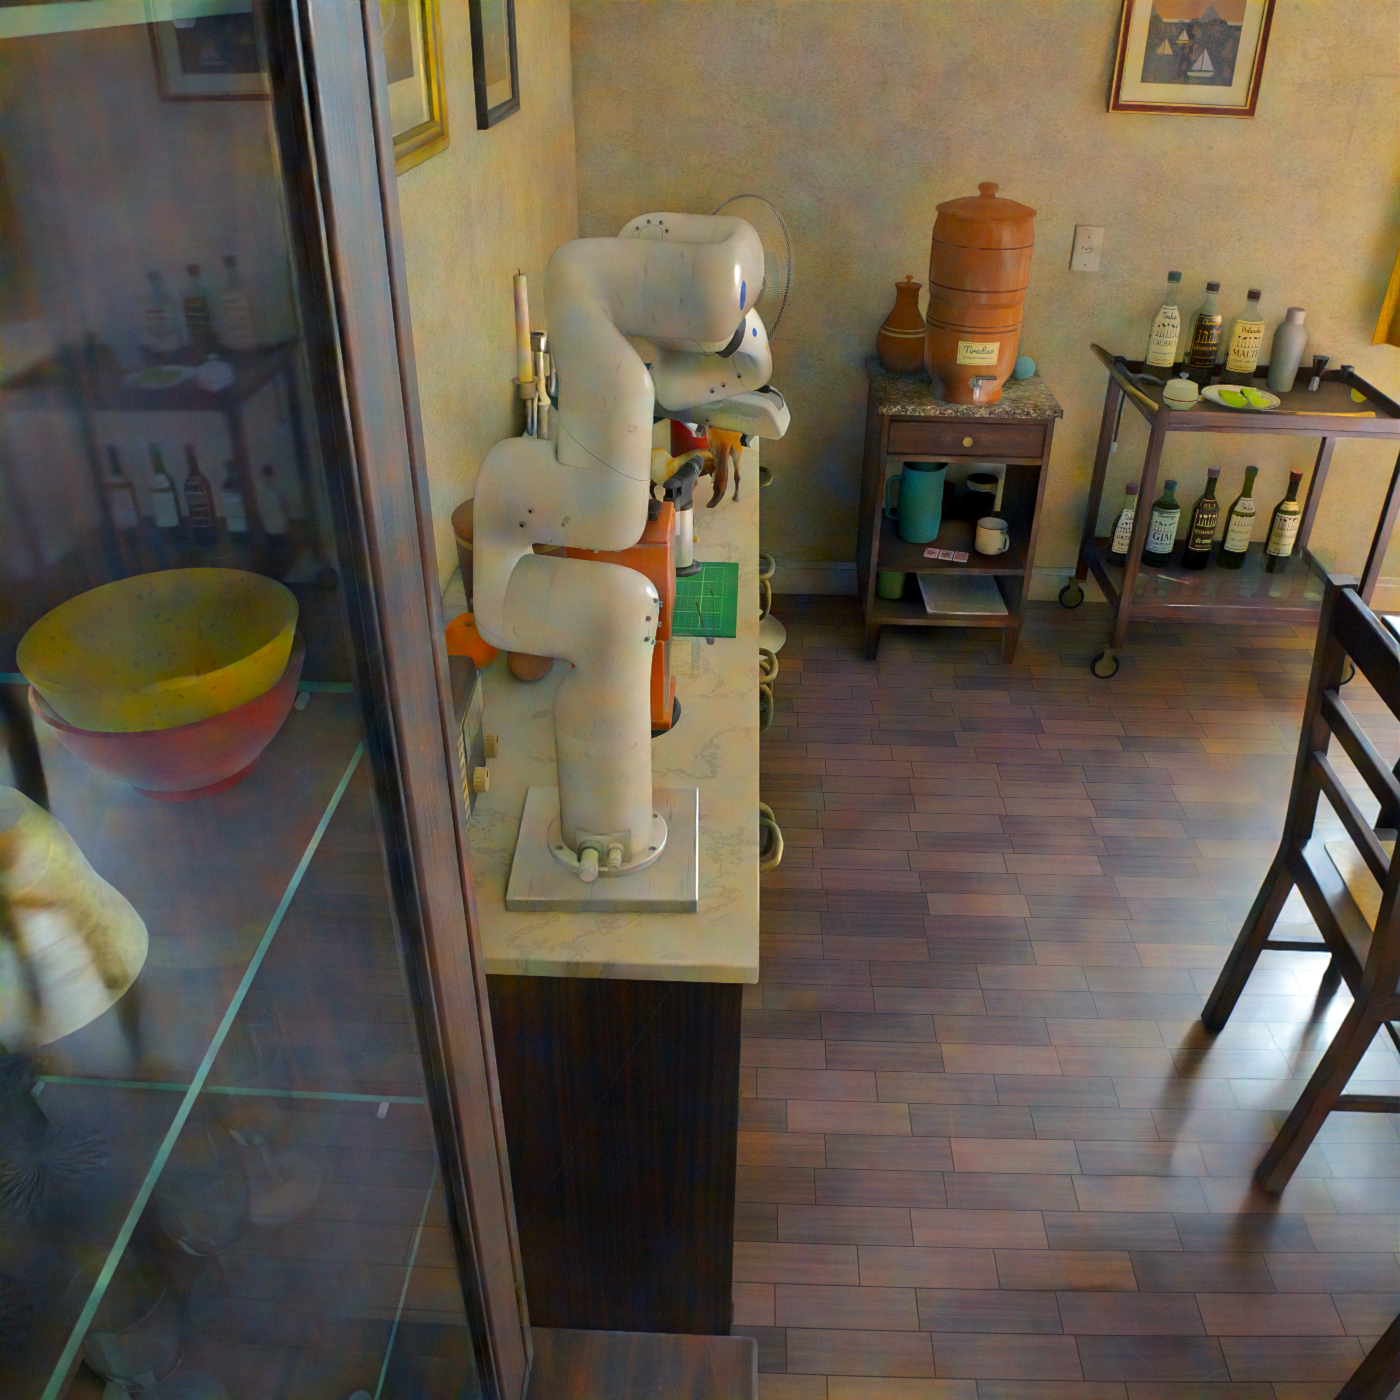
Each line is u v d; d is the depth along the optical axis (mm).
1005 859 2655
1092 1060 2165
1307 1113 1824
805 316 3328
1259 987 2319
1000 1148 2001
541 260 2677
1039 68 2980
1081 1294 1772
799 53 2988
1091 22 2920
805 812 2797
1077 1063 2159
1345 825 1780
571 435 1054
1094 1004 2283
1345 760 2991
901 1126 2041
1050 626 3586
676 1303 1461
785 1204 1909
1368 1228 1860
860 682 3299
